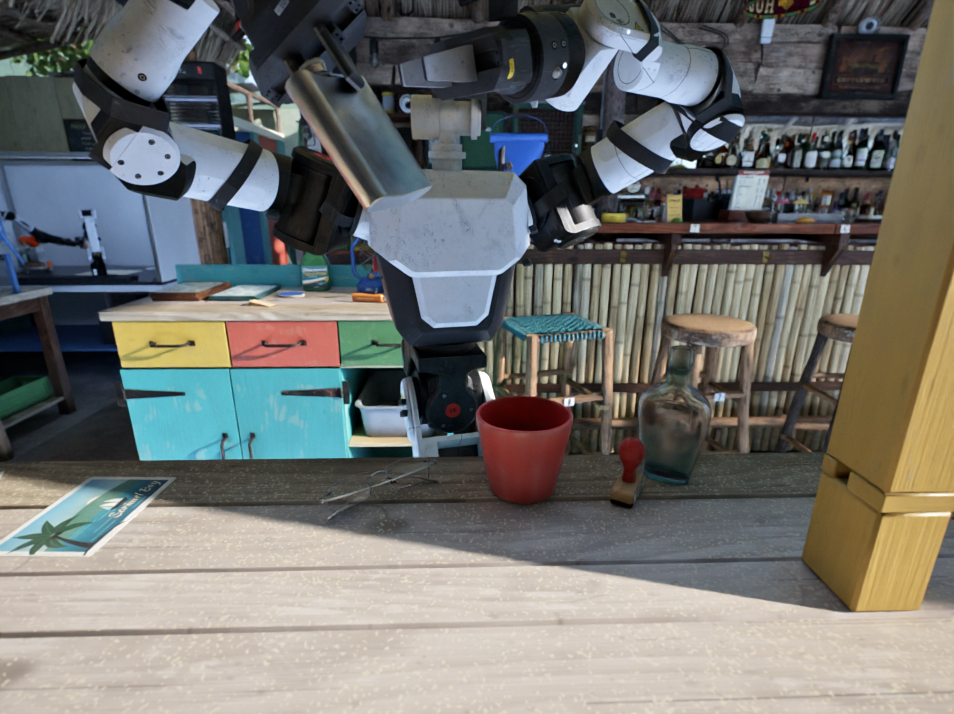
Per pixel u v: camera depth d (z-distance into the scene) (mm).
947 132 340
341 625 414
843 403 435
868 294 407
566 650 392
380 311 1680
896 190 381
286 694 356
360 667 377
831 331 2001
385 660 382
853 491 424
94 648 391
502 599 442
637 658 385
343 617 422
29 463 663
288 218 835
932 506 397
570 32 572
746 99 4233
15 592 446
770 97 4232
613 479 634
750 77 4168
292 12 454
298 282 2126
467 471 650
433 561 488
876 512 402
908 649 395
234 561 486
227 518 551
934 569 481
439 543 513
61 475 635
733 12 4117
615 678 369
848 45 4052
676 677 370
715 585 459
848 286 2415
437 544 512
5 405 2763
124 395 1734
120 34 539
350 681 366
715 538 524
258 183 739
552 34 556
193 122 2165
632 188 2700
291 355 1720
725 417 2501
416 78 532
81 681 364
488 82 522
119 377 3774
